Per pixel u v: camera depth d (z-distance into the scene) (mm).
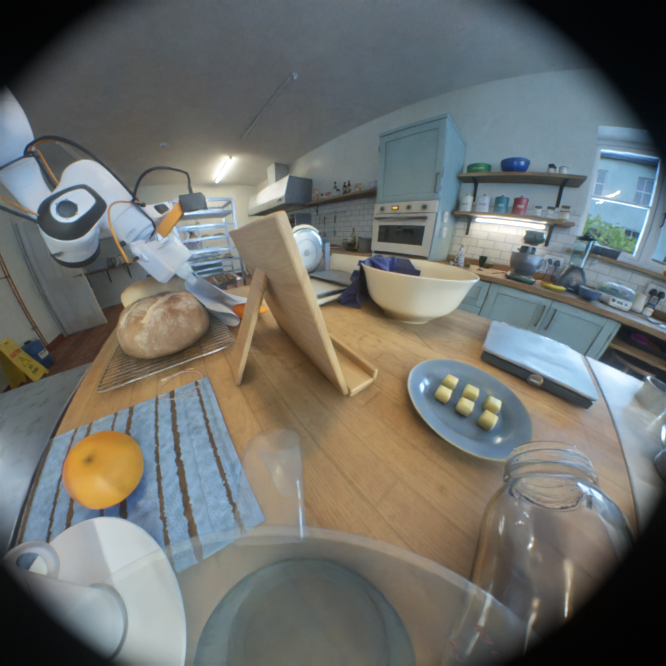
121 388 239
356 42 681
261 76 993
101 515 93
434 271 482
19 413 172
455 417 188
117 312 2996
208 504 122
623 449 88
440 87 966
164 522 104
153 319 261
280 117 1625
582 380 171
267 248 147
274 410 221
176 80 844
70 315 2107
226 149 2259
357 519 118
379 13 451
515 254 897
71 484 75
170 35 466
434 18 405
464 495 120
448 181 1121
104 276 3145
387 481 143
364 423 201
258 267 228
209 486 136
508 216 1006
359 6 423
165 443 168
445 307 336
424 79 923
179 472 143
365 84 1096
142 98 903
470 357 295
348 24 549
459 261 1196
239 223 4637
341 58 833
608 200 570
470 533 93
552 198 813
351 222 2494
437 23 431
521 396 203
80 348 1822
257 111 1474
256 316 226
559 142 615
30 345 1223
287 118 1653
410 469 150
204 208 307
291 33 621
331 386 256
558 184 731
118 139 1316
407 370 278
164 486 129
